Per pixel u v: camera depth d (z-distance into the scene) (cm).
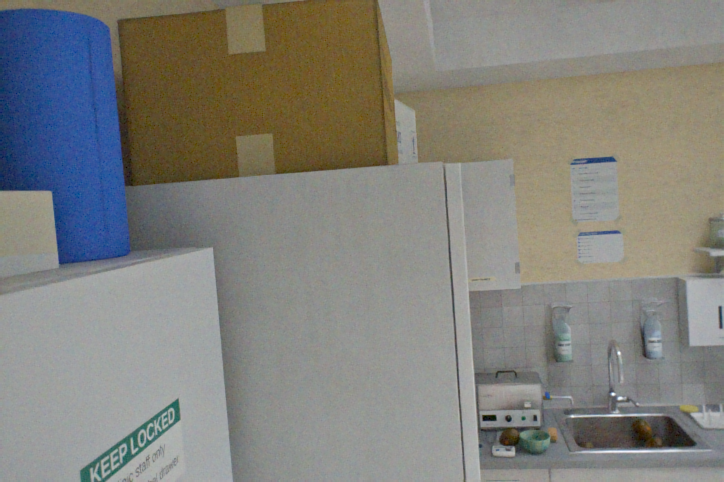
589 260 299.5
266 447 80.2
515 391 277.5
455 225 75.3
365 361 77.7
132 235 81.0
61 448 45.1
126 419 53.9
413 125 152.3
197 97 82.4
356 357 77.8
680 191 292.0
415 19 180.6
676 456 242.6
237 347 79.9
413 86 290.7
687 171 291.0
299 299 78.4
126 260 61.5
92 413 49.1
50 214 56.5
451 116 304.6
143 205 80.5
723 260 283.9
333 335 78.1
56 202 62.7
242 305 79.5
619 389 300.6
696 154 290.0
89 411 48.7
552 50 252.2
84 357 48.5
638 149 293.5
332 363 78.3
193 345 68.1
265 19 81.0
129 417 54.4
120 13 109.1
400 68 247.9
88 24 64.8
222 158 82.6
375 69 80.2
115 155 67.7
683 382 296.3
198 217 79.6
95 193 64.9
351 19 80.1
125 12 110.8
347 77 80.5
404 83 281.3
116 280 53.8
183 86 82.5
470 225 275.4
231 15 81.3
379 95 80.3
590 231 298.8
